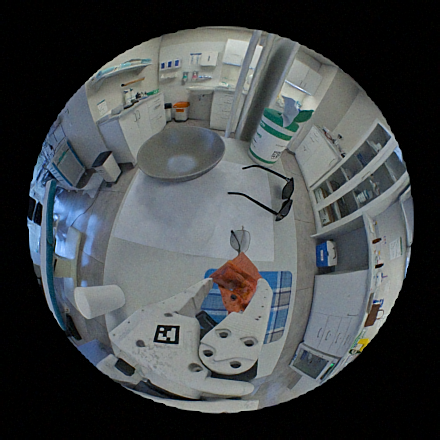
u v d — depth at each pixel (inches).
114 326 5.20
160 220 10.39
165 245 9.68
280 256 10.91
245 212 12.02
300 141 66.61
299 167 75.24
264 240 11.26
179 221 10.66
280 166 16.05
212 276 4.29
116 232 9.10
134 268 8.39
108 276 7.35
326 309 28.08
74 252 26.99
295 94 42.70
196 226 10.74
